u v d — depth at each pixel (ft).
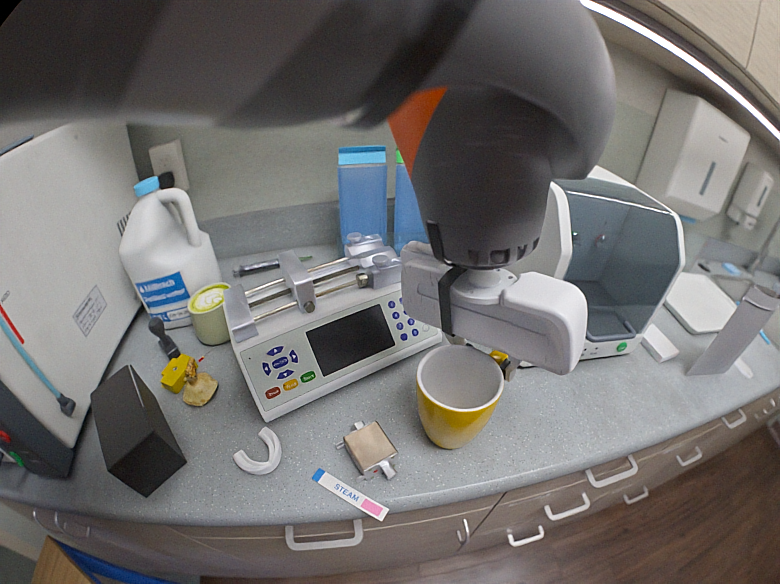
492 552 3.509
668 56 1.220
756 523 3.666
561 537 3.680
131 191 1.232
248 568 2.124
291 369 1.229
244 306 1.174
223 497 0.969
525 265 1.374
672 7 0.590
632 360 1.734
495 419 1.370
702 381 1.689
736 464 4.538
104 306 1.123
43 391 0.655
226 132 1.449
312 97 0.218
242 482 1.027
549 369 0.944
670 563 3.366
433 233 0.749
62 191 0.652
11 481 0.567
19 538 0.723
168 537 1.249
